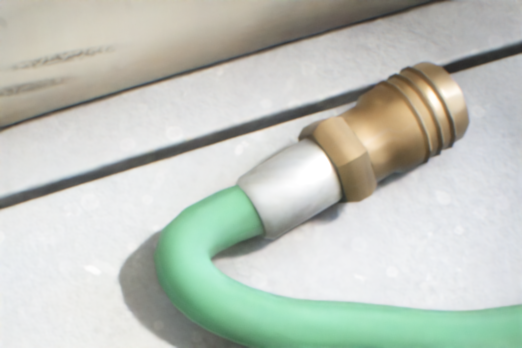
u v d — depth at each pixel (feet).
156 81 1.153
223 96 1.146
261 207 1.036
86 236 1.098
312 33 1.155
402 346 1.010
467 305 1.067
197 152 1.125
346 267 1.082
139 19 1.051
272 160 1.056
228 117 1.137
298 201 1.042
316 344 1.012
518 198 1.102
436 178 1.111
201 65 1.144
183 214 1.042
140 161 1.138
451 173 1.112
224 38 1.116
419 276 1.078
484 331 1.009
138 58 1.102
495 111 1.134
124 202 1.109
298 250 1.089
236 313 1.012
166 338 1.063
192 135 1.133
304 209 1.049
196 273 1.020
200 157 1.123
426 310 1.025
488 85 1.144
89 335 1.065
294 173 1.041
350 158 1.036
